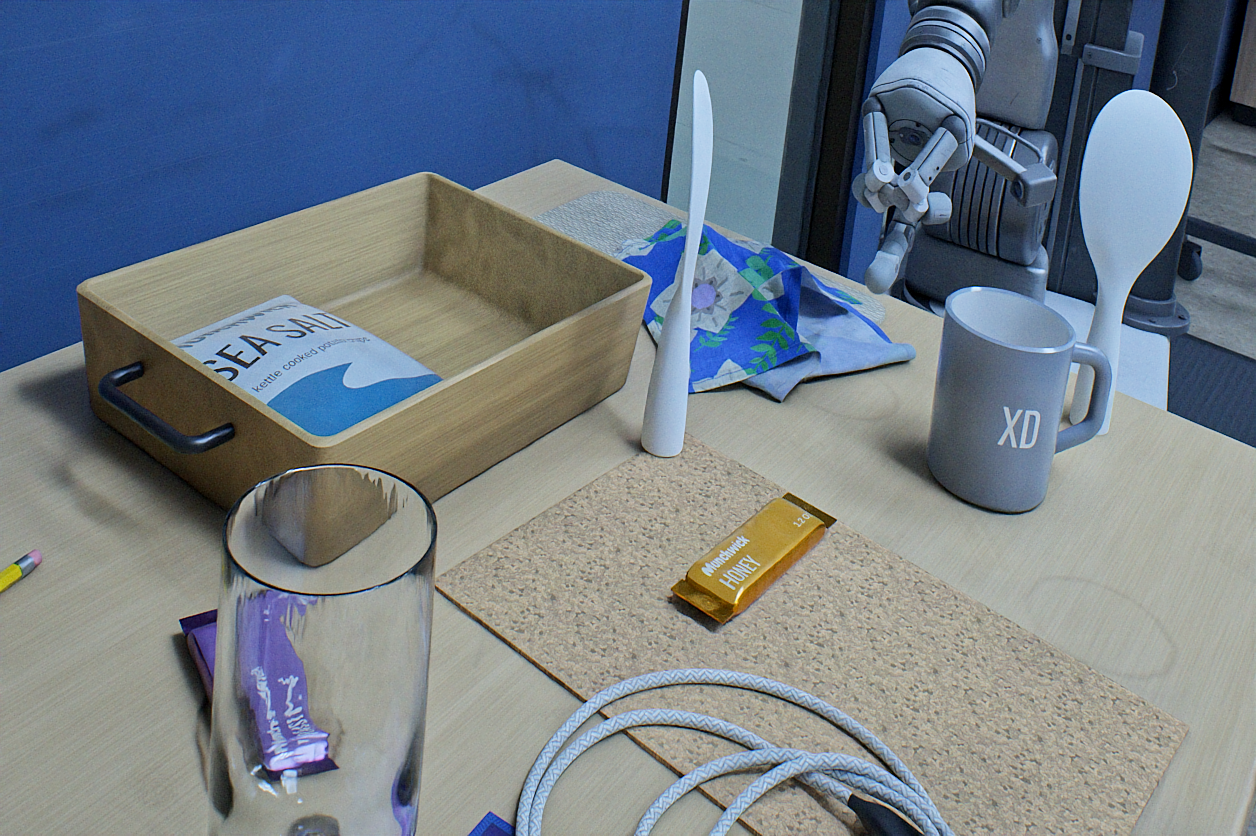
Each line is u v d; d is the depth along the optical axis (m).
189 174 1.084
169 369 0.773
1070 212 1.341
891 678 0.717
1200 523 0.902
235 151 1.119
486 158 1.403
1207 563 0.861
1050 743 0.691
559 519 0.800
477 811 0.605
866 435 0.941
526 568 0.756
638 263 1.081
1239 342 3.206
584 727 0.658
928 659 0.735
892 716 0.691
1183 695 0.744
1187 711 0.733
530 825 0.592
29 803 0.580
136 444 0.811
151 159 1.051
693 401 0.950
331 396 0.800
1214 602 0.825
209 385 0.752
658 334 1.022
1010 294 0.928
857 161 2.272
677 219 1.231
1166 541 0.877
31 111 0.958
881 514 0.857
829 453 0.913
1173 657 0.772
